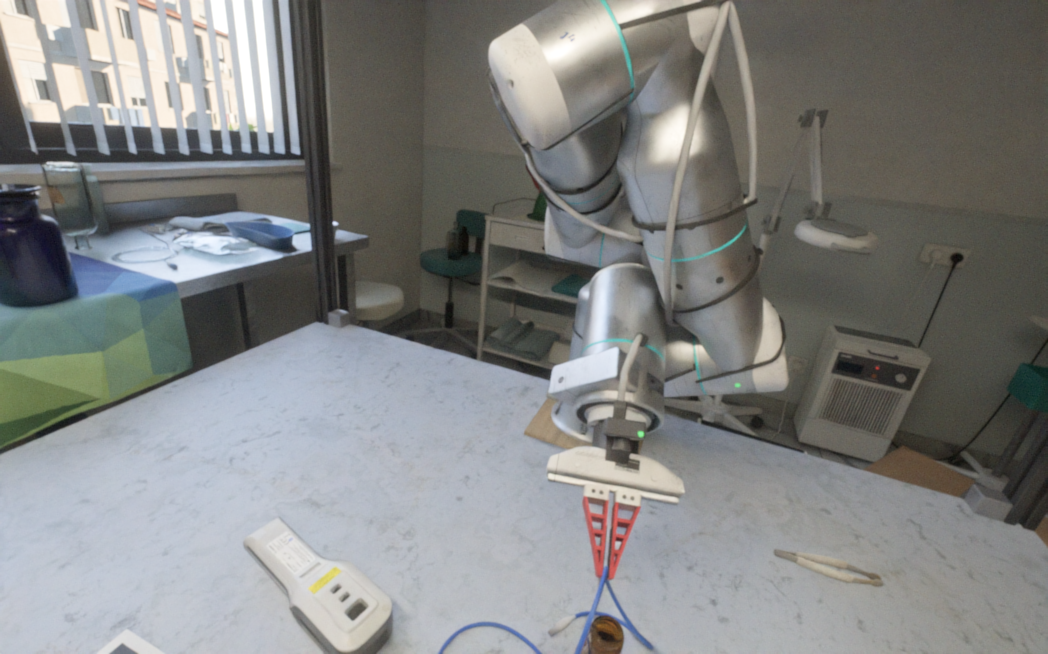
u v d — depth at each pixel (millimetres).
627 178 432
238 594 527
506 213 2341
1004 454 1878
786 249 2222
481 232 2671
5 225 760
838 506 757
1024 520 750
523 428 874
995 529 742
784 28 1968
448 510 671
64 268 835
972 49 1773
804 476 821
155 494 648
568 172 510
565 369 514
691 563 625
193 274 1044
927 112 1878
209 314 1769
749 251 464
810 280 2224
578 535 651
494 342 2487
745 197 465
